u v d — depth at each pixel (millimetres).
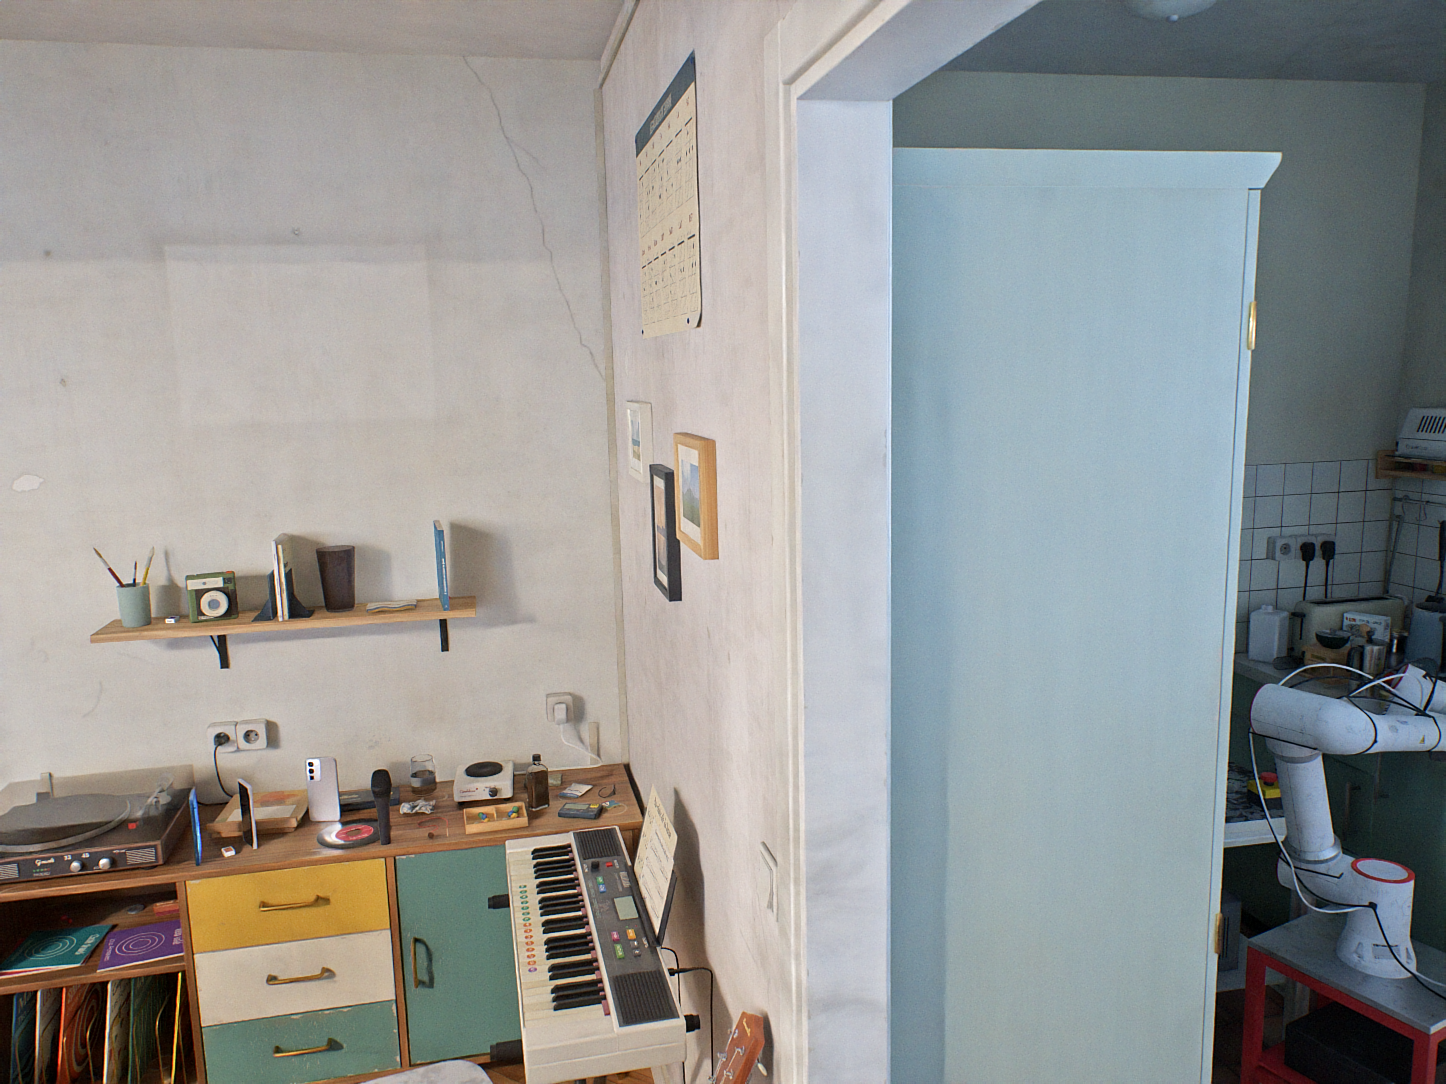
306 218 2724
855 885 1351
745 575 1563
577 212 2856
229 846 2618
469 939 2665
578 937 2042
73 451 2699
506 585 2973
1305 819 2419
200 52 2619
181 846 2626
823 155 1199
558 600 3009
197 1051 2564
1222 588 1450
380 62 2703
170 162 2642
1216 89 3173
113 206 2632
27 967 2517
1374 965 2361
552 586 3000
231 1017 2568
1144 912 1506
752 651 1549
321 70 2679
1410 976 2357
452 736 3008
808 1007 1364
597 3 2372
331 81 2687
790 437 1261
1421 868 2788
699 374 1801
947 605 1371
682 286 1880
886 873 1357
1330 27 2708
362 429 2831
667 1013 1787
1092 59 2928
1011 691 1409
